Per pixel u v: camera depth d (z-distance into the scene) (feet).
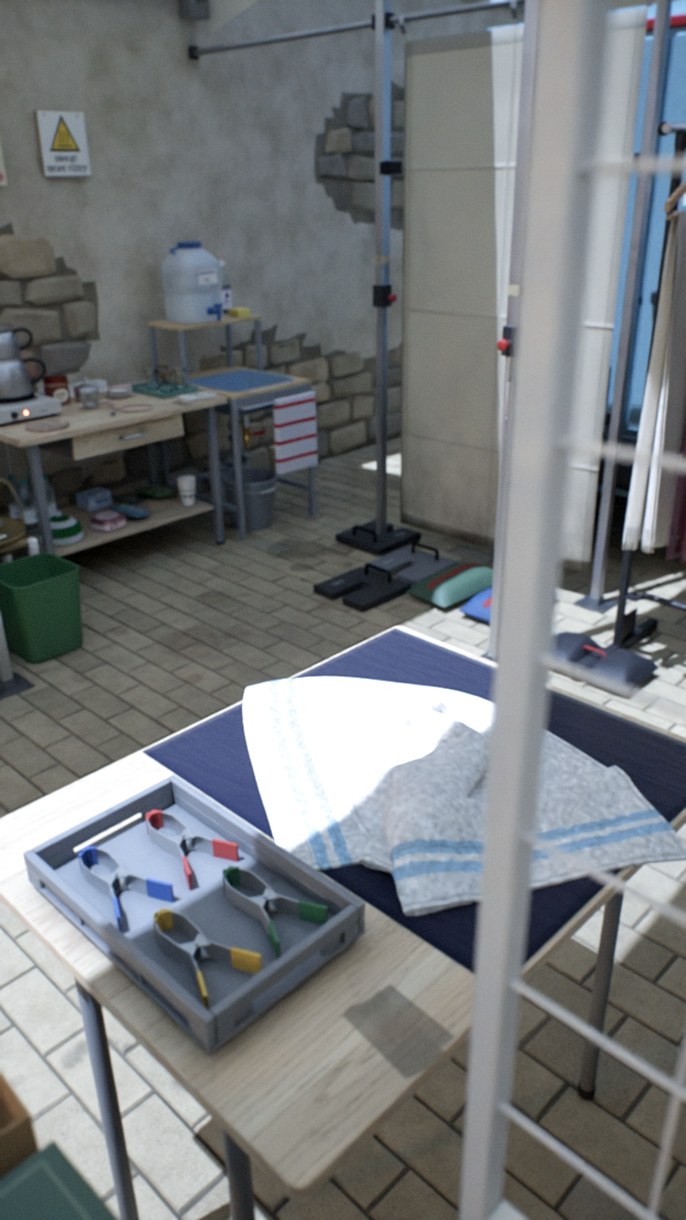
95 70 11.658
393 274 16.546
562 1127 4.909
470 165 10.109
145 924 3.074
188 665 9.679
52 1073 5.260
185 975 2.873
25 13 10.849
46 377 11.664
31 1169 1.919
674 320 7.835
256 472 13.668
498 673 1.400
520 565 1.305
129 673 9.542
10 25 10.766
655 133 8.721
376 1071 2.612
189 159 12.946
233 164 13.495
